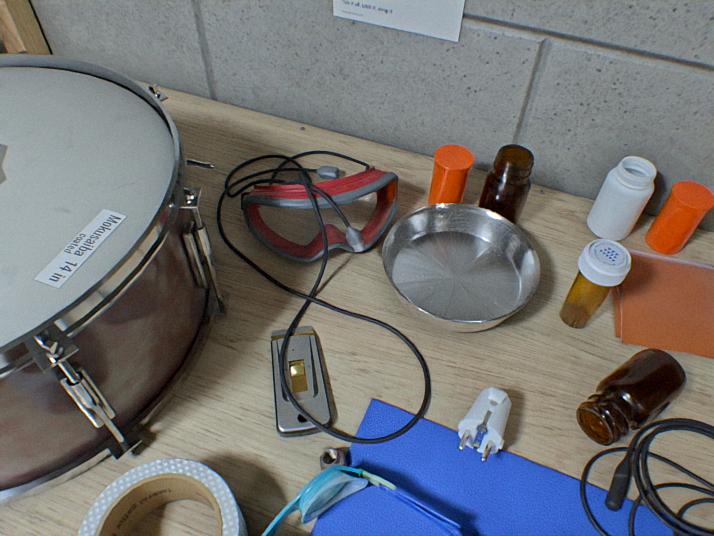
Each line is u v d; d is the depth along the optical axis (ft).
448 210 1.886
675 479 1.431
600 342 1.701
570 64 1.797
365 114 2.237
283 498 1.367
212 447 1.444
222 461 1.421
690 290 1.812
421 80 2.035
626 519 1.349
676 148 1.869
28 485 1.312
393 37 1.952
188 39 2.283
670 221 1.856
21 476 1.295
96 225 1.256
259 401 1.533
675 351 1.671
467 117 2.078
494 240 1.890
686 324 1.721
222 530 1.169
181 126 2.328
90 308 1.105
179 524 1.319
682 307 1.767
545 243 1.964
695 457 1.472
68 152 1.421
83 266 1.179
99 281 1.108
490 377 1.608
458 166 1.858
